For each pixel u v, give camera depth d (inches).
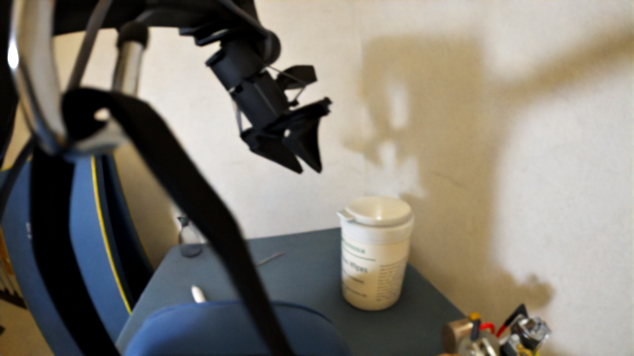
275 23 22.90
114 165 16.29
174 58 21.14
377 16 20.42
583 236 5.26
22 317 16.13
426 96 16.28
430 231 17.76
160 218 25.42
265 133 10.60
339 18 24.31
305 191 29.13
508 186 10.05
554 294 6.45
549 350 5.65
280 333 3.14
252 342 4.69
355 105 27.80
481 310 11.66
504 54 8.48
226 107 24.33
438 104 15.12
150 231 25.42
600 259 4.12
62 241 2.02
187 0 4.84
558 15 4.25
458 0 10.09
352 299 13.54
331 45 25.12
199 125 24.07
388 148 23.48
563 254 6.33
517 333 4.33
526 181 8.79
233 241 2.33
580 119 5.07
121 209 17.21
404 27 16.71
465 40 10.93
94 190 13.33
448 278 15.42
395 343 10.34
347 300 14.06
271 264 19.02
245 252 2.70
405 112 19.54
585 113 4.73
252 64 8.87
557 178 6.83
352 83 26.98
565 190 6.39
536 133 7.79
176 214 25.86
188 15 5.58
